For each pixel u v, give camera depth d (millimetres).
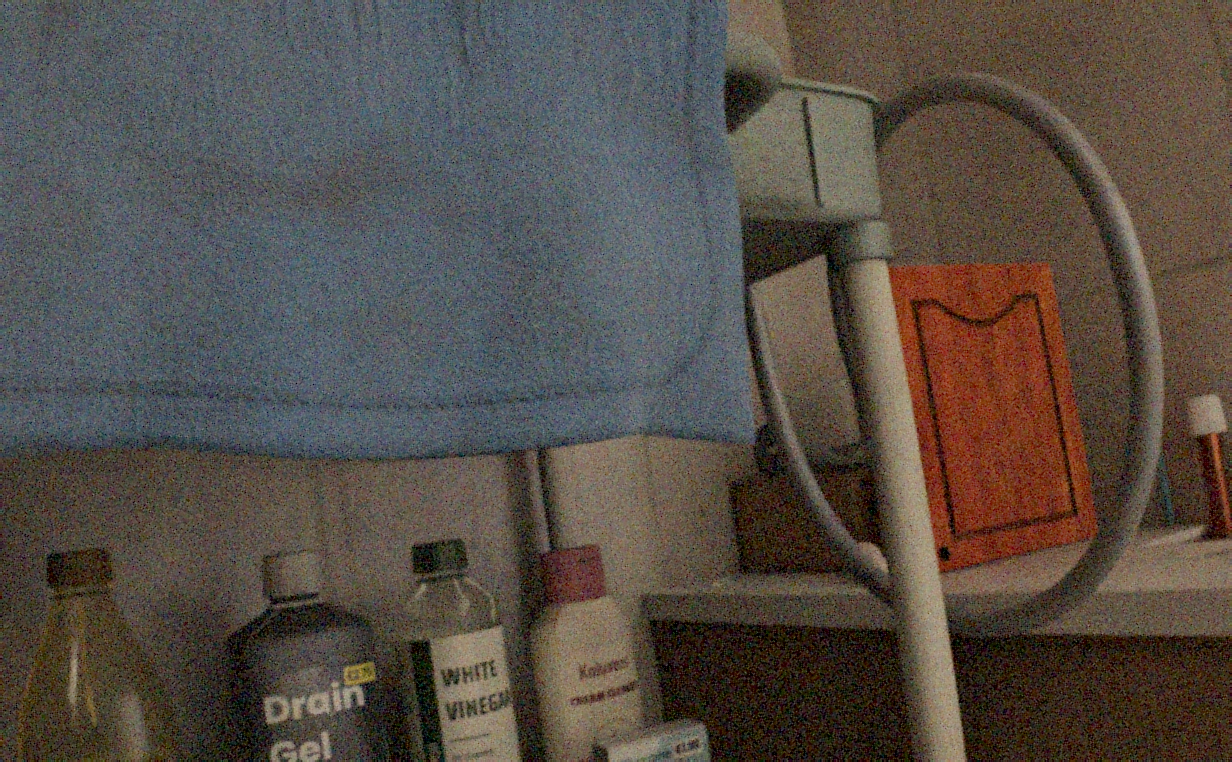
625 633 630
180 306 219
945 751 413
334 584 670
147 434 214
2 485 574
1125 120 682
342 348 238
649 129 308
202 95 229
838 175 427
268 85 236
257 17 240
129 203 220
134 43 221
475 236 268
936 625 421
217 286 222
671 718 769
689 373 302
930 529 430
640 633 785
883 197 894
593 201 277
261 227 228
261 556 648
